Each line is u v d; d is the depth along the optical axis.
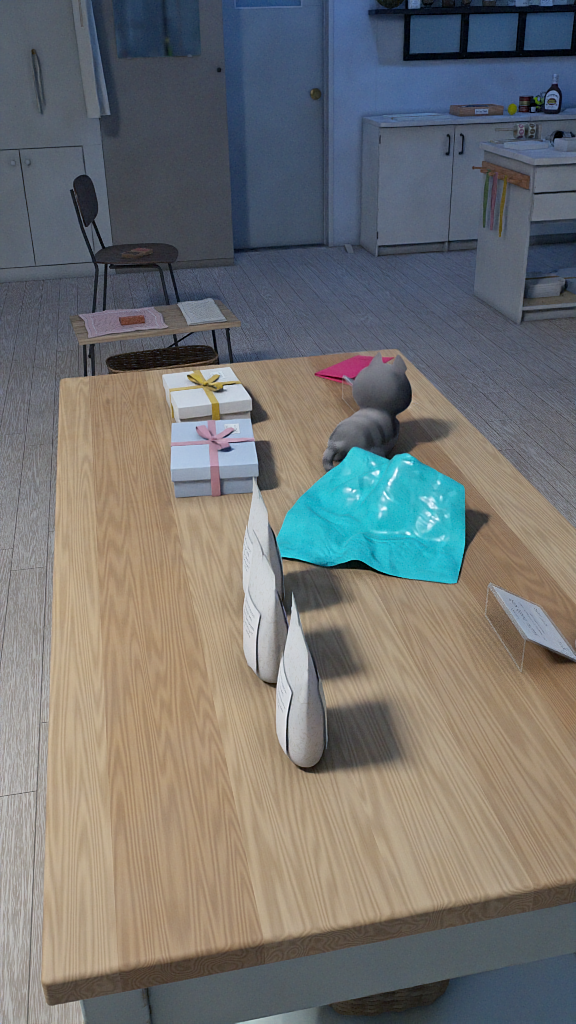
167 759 0.898
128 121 5.465
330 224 6.333
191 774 0.879
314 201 6.332
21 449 3.485
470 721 0.936
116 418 1.672
